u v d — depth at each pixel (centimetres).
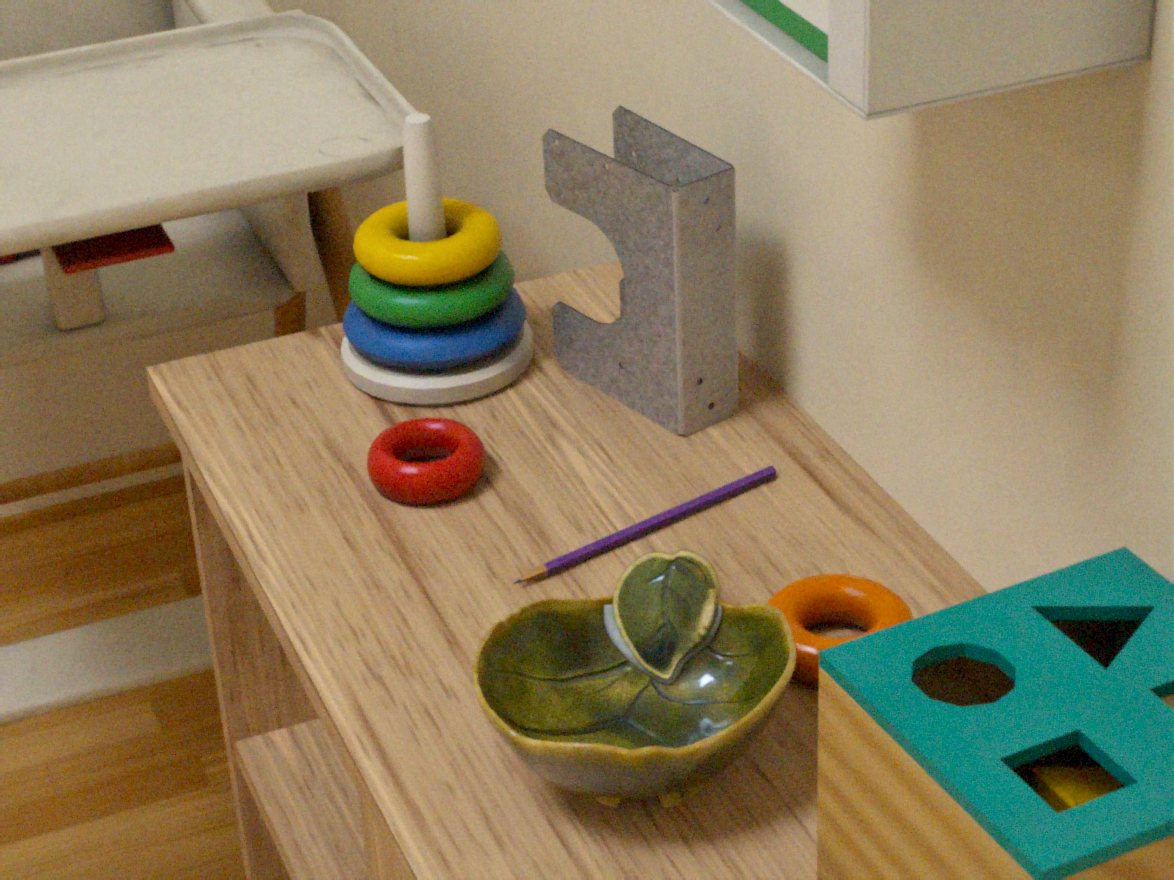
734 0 102.1
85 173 149.3
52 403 228.4
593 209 132.4
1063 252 104.8
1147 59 94.9
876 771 92.5
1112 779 99.2
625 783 101.7
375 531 126.7
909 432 123.6
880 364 124.9
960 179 112.1
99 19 189.5
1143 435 102.1
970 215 112.0
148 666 175.9
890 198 119.4
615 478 130.2
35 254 180.0
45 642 179.1
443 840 104.9
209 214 185.1
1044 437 110.3
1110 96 98.4
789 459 131.1
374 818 108.8
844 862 97.5
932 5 89.6
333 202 176.5
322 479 131.5
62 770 216.0
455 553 124.5
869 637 95.0
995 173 108.8
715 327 131.6
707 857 103.1
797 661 112.2
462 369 137.8
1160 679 91.8
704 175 130.4
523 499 128.8
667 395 133.1
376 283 137.0
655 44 144.0
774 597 115.7
